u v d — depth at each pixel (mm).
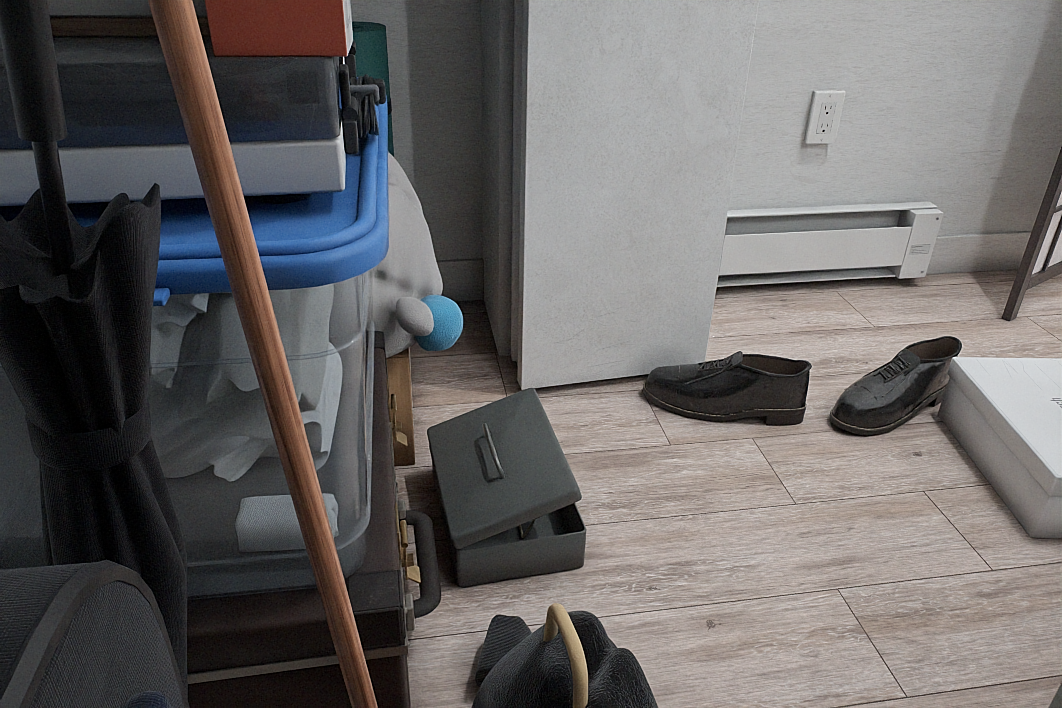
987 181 1985
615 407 1540
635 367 1595
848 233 1906
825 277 1981
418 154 1724
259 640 735
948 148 1922
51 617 204
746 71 1349
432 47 1622
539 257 1424
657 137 1368
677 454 1420
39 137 352
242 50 565
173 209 628
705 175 1426
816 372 1661
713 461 1406
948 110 1874
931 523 1283
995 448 1354
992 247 2067
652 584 1162
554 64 1265
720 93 1357
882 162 1912
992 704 1005
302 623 735
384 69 1497
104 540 442
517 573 1159
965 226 2039
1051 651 1076
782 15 1703
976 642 1086
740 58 1336
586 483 1349
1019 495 1288
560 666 608
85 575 224
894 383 1483
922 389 1503
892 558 1216
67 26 613
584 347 1542
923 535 1259
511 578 1162
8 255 368
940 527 1275
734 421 1508
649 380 1544
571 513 1221
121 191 589
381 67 1487
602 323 1525
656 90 1327
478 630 1086
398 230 1205
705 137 1390
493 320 1744
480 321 1817
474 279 1875
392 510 861
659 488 1342
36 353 377
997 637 1094
